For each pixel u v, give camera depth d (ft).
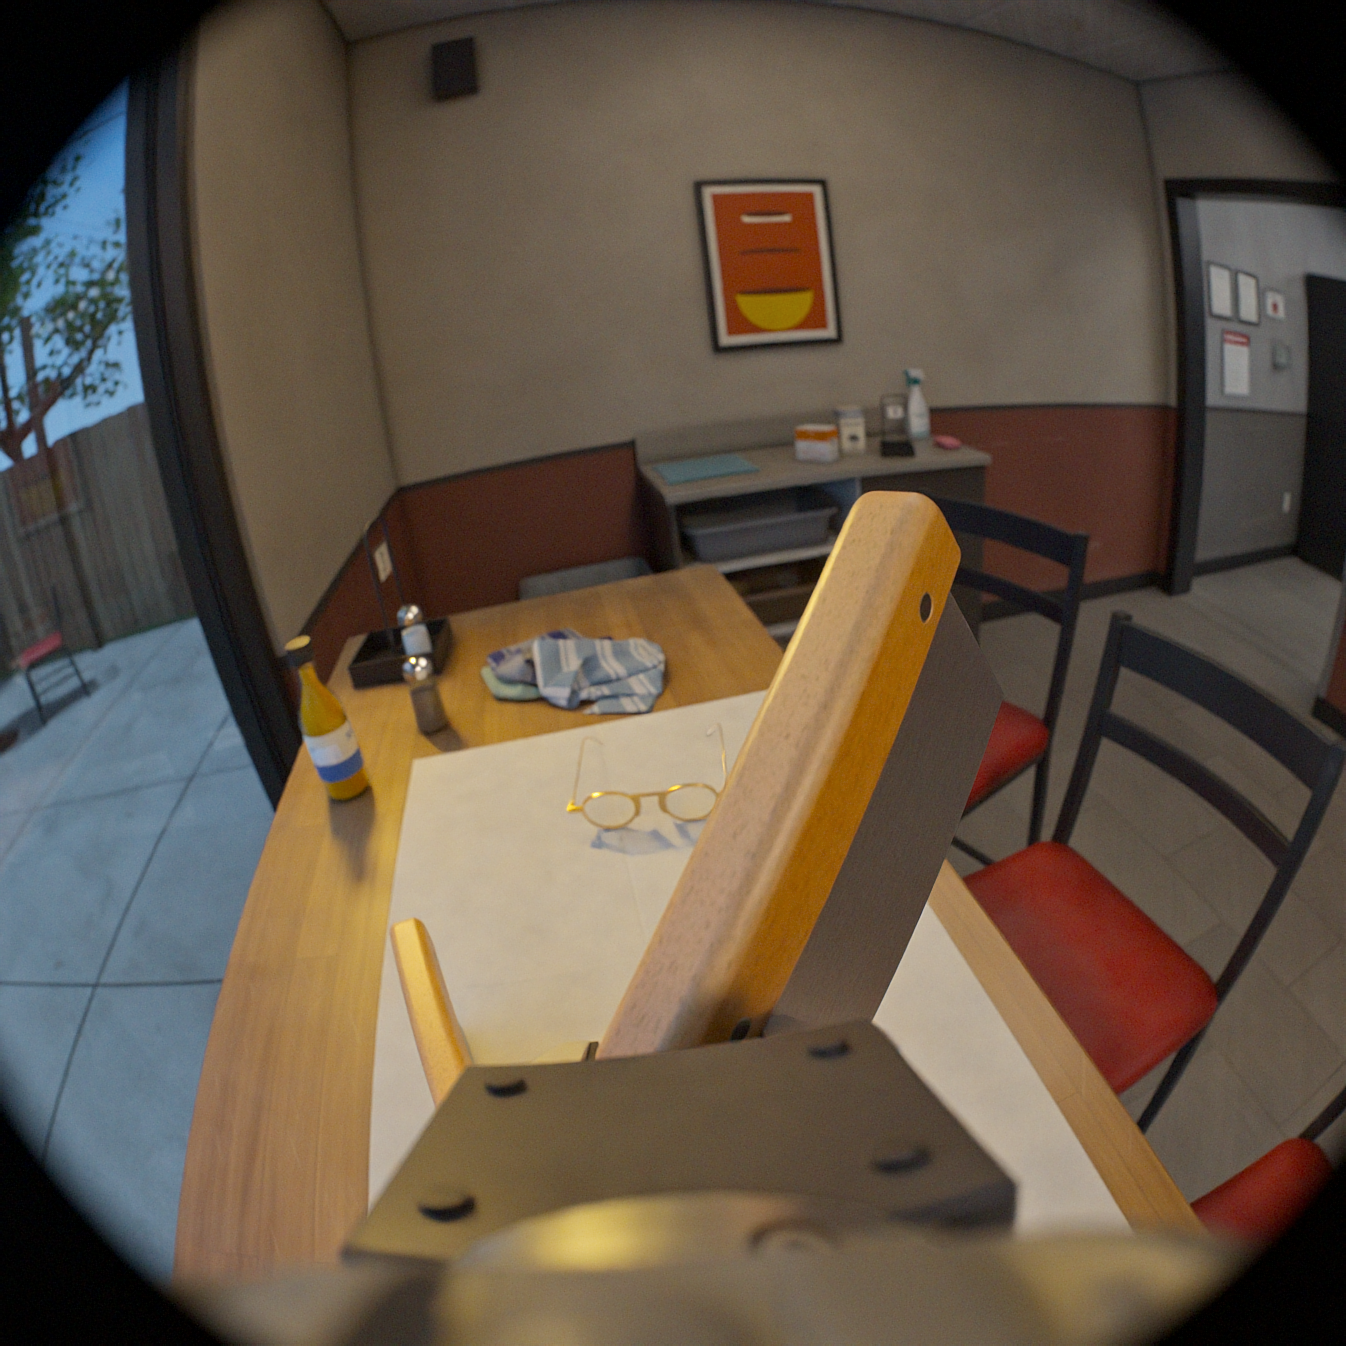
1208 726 7.545
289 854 2.046
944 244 8.090
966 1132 0.207
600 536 8.890
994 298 8.543
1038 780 4.081
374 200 6.471
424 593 8.668
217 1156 1.071
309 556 4.571
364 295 6.961
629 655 2.924
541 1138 0.251
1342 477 10.089
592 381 8.056
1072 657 9.487
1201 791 2.331
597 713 2.648
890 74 6.862
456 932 1.733
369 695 2.976
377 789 2.341
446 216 6.789
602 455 8.466
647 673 2.793
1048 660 9.496
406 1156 0.230
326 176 5.212
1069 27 5.746
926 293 8.358
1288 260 9.001
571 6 5.797
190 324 2.832
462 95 6.092
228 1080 1.269
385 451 7.589
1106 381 9.419
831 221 7.656
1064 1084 1.141
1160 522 10.780
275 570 3.882
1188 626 9.883
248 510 3.530
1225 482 10.795
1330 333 9.138
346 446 5.883
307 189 4.641
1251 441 10.561
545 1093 0.299
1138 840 6.174
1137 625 2.549
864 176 7.511
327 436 5.291
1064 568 10.675
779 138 7.119
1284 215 8.537
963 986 1.421
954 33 6.610
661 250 7.530
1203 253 8.704
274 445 4.025
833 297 8.128
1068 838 3.062
